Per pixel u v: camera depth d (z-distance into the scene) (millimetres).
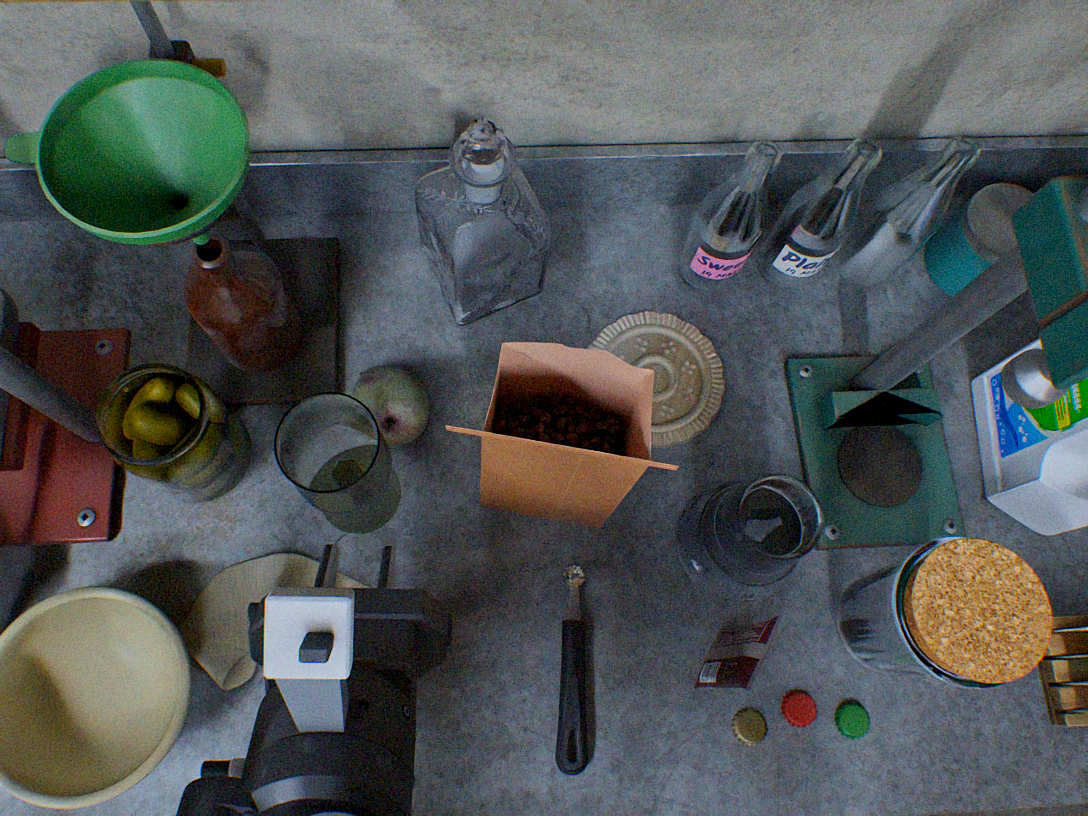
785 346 855
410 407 749
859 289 879
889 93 769
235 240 850
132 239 517
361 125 769
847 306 872
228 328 705
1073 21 694
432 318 846
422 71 706
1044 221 532
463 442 809
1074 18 691
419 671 548
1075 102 797
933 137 838
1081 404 690
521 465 618
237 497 783
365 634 512
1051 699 754
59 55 665
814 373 835
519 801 716
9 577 751
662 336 849
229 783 414
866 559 793
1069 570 799
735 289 872
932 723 751
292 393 803
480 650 752
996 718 755
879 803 729
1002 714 757
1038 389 565
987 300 616
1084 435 693
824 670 761
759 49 704
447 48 682
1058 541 807
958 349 864
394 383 752
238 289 691
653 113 777
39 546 761
